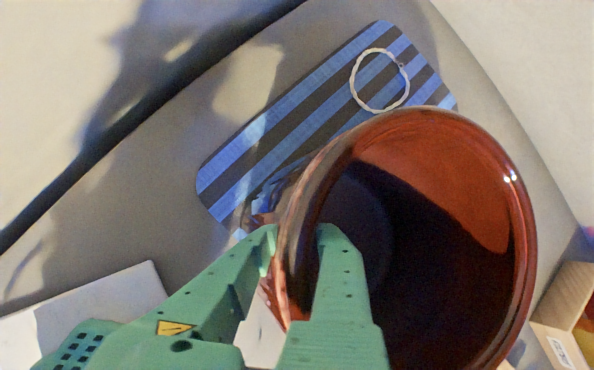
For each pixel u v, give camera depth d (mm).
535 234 138
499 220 157
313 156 132
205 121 237
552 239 351
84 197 206
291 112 255
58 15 117
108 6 138
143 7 160
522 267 141
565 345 296
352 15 285
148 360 51
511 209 144
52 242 196
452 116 126
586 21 225
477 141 134
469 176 163
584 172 323
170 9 183
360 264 93
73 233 201
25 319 176
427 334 172
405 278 230
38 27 114
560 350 308
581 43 240
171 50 231
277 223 125
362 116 275
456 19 317
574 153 318
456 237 190
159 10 175
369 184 255
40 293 190
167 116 228
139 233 216
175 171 227
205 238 230
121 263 210
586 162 313
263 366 234
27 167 188
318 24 273
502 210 154
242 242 109
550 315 312
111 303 195
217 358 52
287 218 113
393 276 244
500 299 149
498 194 152
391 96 286
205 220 231
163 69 248
